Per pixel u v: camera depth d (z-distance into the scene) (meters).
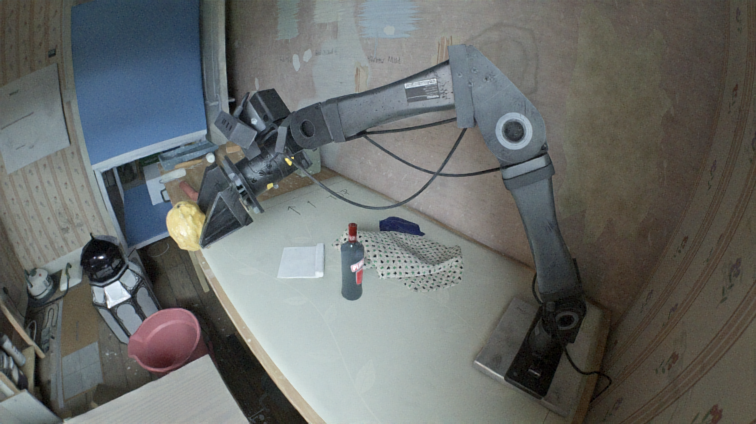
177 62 1.237
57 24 0.775
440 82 0.269
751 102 0.112
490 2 0.473
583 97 0.426
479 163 0.650
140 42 1.019
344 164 1.017
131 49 0.999
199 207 0.408
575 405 0.315
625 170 0.408
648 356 0.256
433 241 0.685
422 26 0.611
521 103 0.237
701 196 0.259
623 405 0.244
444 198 0.760
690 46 0.223
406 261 0.570
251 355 1.159
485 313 0.499
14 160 0.837
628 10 0.286
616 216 0.447
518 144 0.256
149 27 1.015
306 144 0.375
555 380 0.346
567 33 0.395
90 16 0.722
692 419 0.095
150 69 1.136
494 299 0.530
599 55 0.369
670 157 0.329
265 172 0.396
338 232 0.707
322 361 0.404
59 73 0.958
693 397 0.113
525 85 0.503
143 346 0.869
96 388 0.768
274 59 1.125
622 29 0.313
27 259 1.086
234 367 1.110
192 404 0.303
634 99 0.351
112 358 0.957
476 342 0.442
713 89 0.217
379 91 0.300
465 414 0.330
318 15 0.841
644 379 0.231
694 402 0.107
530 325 0.446
